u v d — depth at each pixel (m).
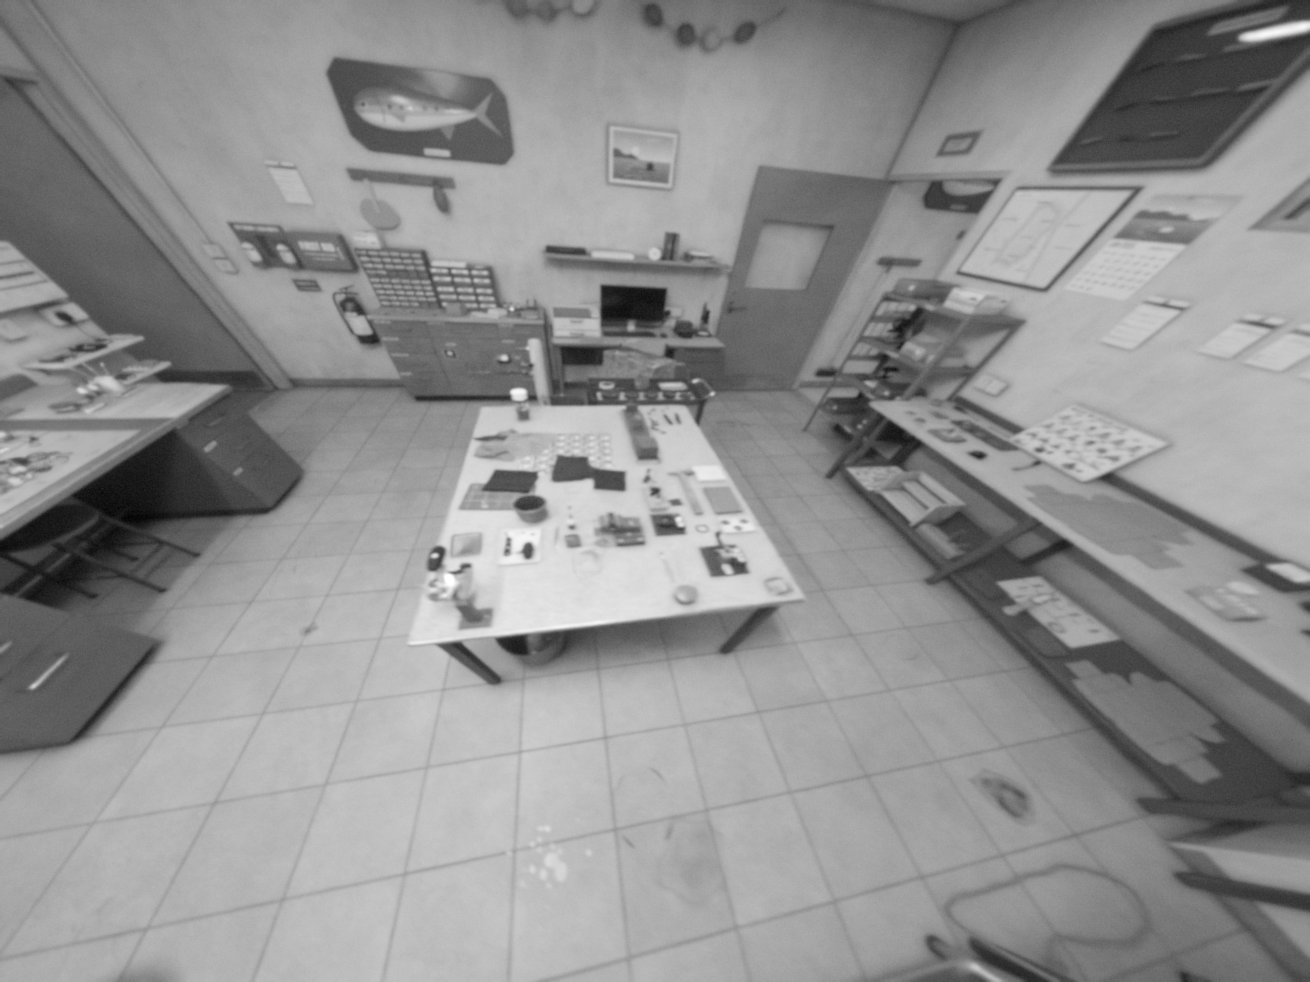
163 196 2.293
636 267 3.018
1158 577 1.284
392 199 2.461
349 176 2.332
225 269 2.613
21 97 1.878
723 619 1.830
